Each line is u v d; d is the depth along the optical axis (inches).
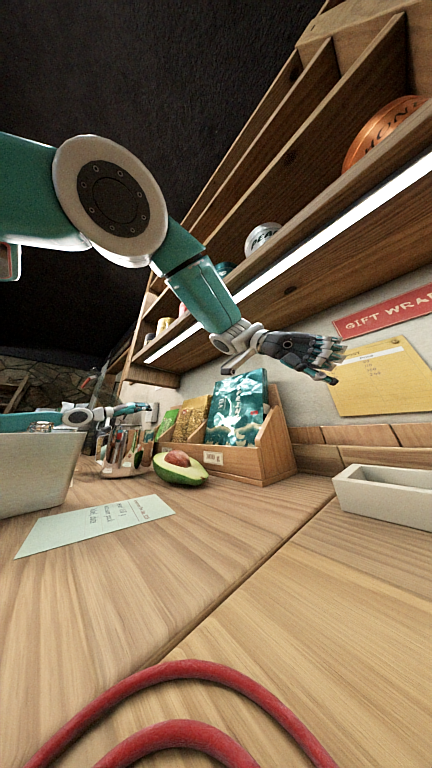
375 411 10.64
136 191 5.13
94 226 5.34
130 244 5.85
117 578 3.45
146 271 58.77
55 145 32.82
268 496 7.58
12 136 4.23
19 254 11.77
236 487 8.89
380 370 11.12
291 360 7.72
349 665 2.11
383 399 10.57
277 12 22.76
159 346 20.99
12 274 12.79
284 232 9.43
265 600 2.94
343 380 12.45
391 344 11.16
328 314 14.98
